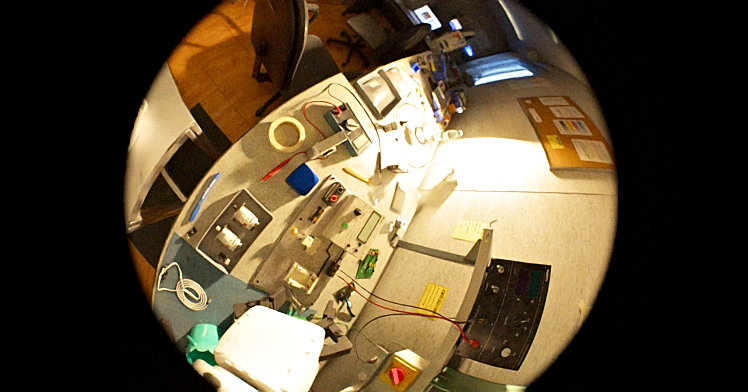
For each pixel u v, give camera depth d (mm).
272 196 356
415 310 490
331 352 109
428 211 800
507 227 478
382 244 645
